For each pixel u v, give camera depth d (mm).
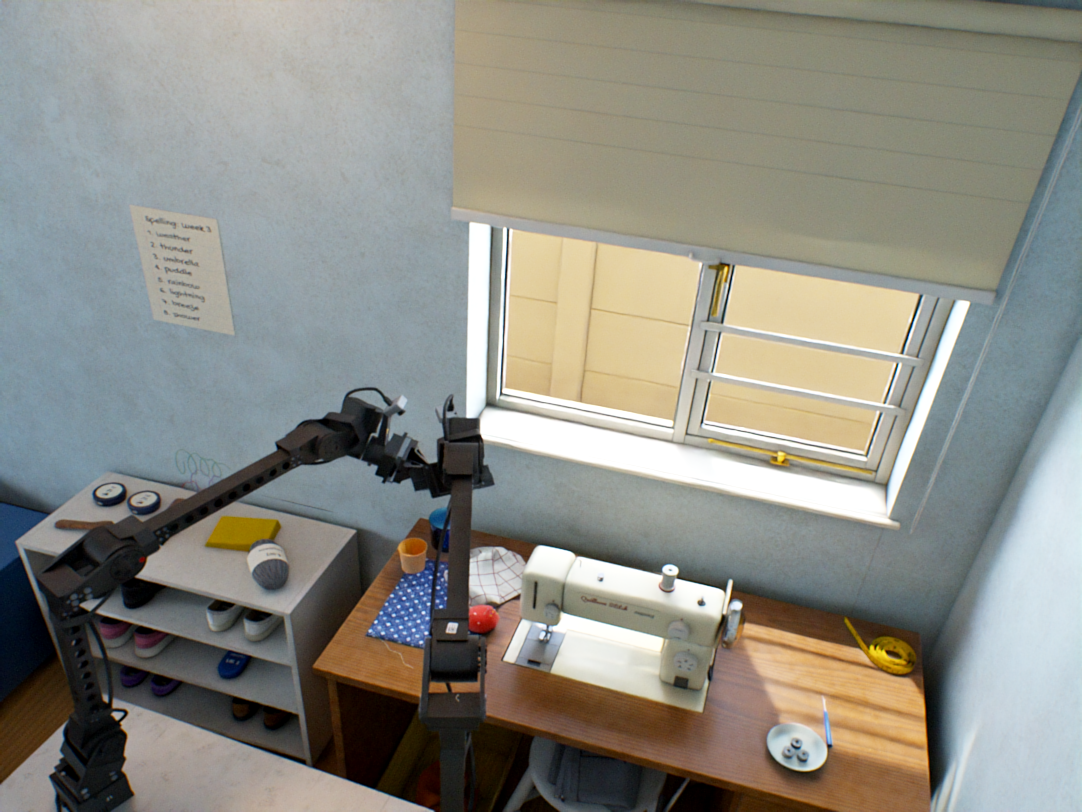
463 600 1303
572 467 1986
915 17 1288
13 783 1596
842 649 1837
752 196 1530
